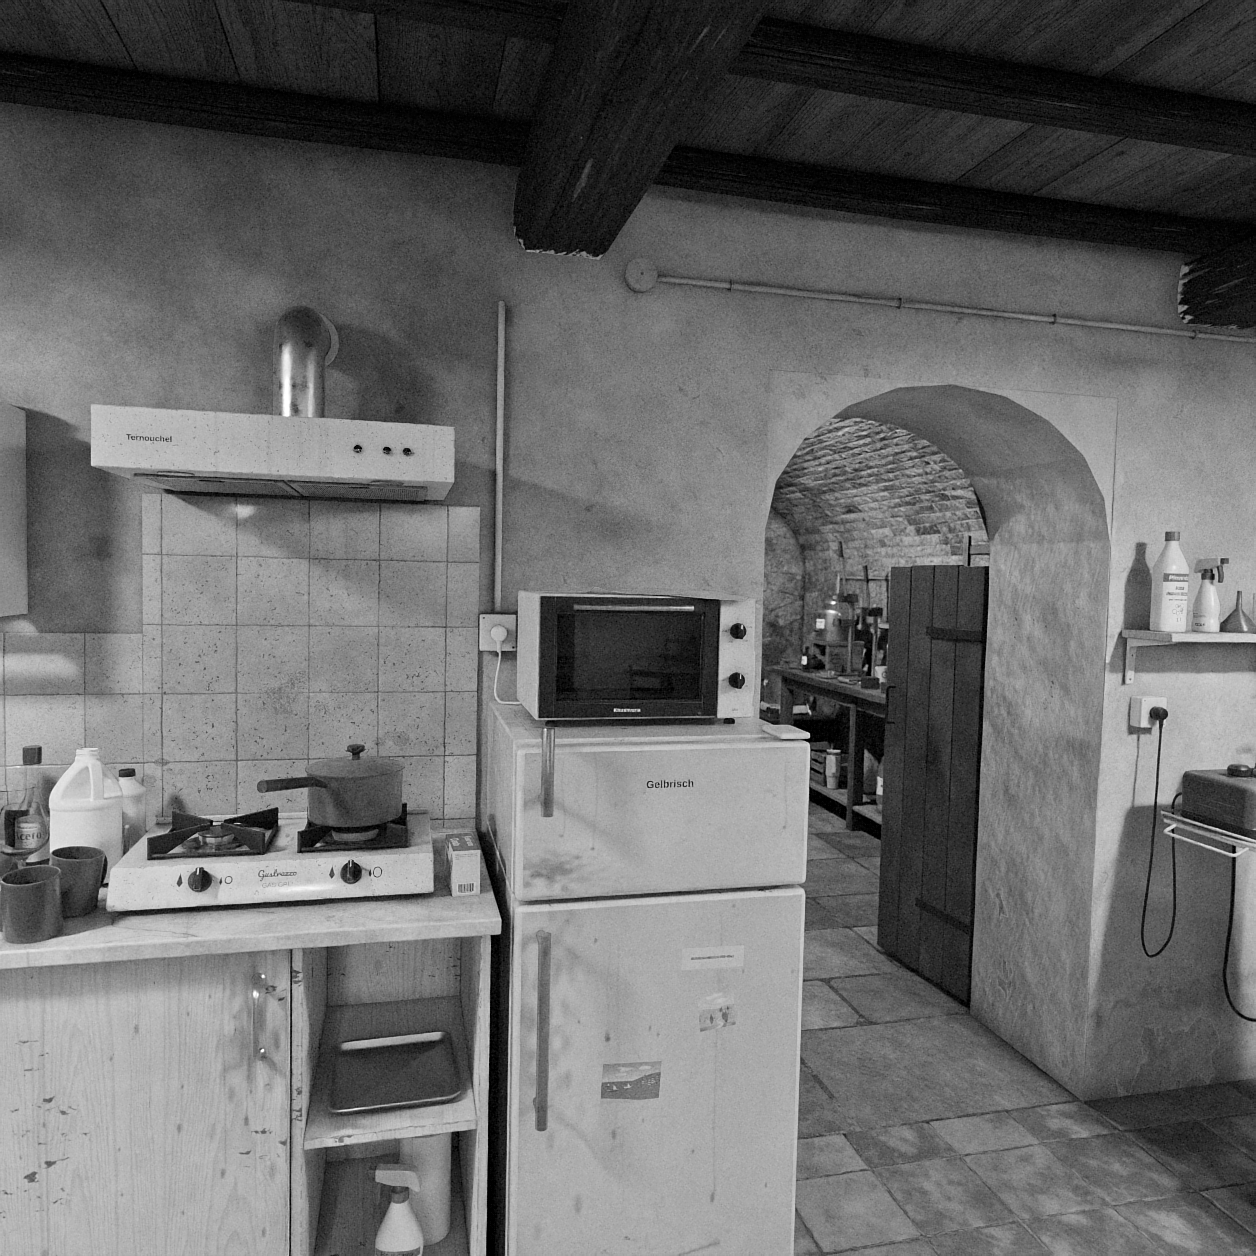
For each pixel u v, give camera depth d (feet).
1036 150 6.896
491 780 6.830
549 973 5.228
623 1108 5.581
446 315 7.014
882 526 20.562
